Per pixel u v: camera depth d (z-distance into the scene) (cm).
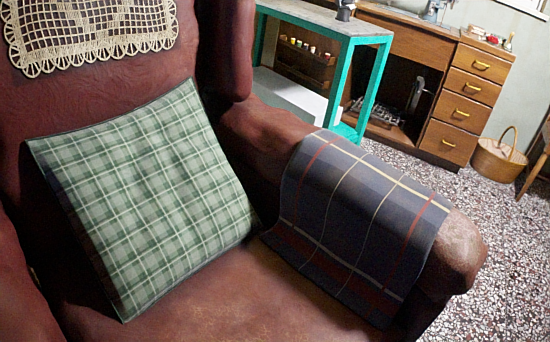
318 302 61.3
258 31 209.9
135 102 62.4
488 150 189.6
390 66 221.0
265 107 82.8
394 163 191.9
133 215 53.4
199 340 51.5
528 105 195.0
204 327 53.7
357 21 155.9
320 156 66.6
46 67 46.7
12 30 41.1
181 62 67.9
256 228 72.0
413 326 62.6
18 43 42.1
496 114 208.2
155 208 55.7
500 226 159.7
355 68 215.2
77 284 54.0
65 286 53.1
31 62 44.4
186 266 57.4
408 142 199.2
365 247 59.9
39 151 48.5
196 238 59.2
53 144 49.7
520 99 196.0
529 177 171.9
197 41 68.8
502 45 161.7
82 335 47.2
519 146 209.7
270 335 54.4
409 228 56.0
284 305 59.9
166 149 60.0
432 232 54.9
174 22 63.1
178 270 56.1
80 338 47.3
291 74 221.4
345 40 132.5
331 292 62.7
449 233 56.2
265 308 58.8
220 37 69.0
